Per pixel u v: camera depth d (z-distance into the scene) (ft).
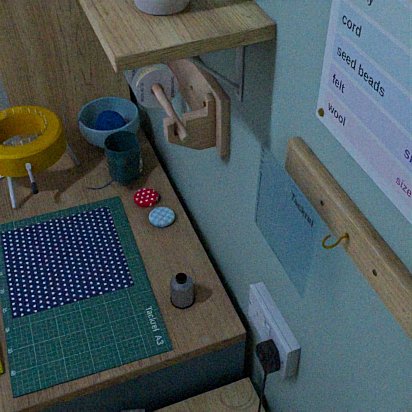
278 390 3.683
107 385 3.587
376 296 2.136
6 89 4.925
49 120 4.554
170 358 3.640
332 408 2.873
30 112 4.633
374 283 1.999
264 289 3.329
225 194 3.603
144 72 3.405
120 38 2.222
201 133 3.206
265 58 2.486
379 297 1.995
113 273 4.095
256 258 3.366
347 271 2.304
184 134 3.080
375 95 1.783
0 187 4.756
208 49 2.253
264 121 2.688
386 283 1.922
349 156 2.043
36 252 4.245
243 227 3.439
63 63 4.950
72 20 4.725
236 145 3.153
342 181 2.141
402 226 1.849
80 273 4.101
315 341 2.841
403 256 1.891
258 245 3.266
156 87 3.391
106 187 4.731
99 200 4.627
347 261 2.280
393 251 1.934
